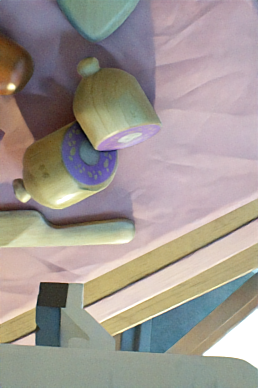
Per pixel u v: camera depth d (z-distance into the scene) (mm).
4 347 221
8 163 495
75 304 257
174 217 502
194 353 669
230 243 507
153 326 1604
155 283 522
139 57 462
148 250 513
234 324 647
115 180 495
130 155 487
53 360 217
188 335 707
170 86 468
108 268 520
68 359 218
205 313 1583
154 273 519
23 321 542
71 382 209
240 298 674
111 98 434
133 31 456
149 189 495
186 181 492
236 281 1549
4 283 530
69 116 480
